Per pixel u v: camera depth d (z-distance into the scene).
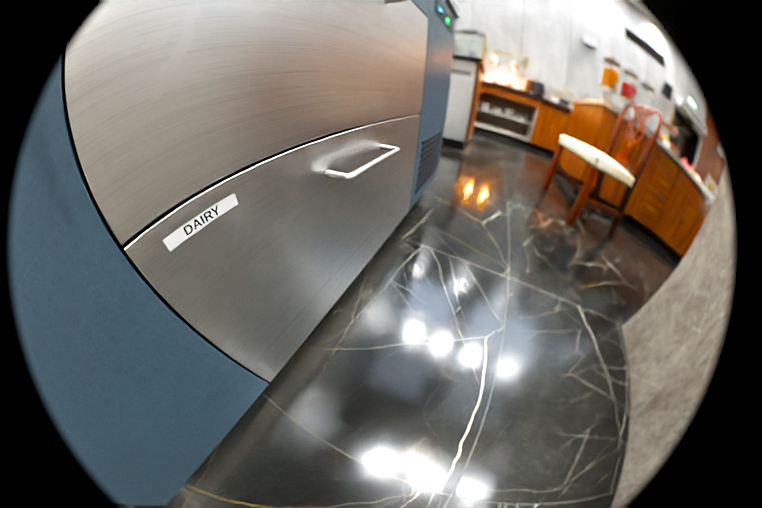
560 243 0.768
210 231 0.150
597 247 0.755
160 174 0.094
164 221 0.108
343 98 0.232
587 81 1.630
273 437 0.285
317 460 0.261
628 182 0.578
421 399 0.365
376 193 0.430
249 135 0.150
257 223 0.196
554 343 0.424
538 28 1.547
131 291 0.089
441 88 0.586
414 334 0.485
